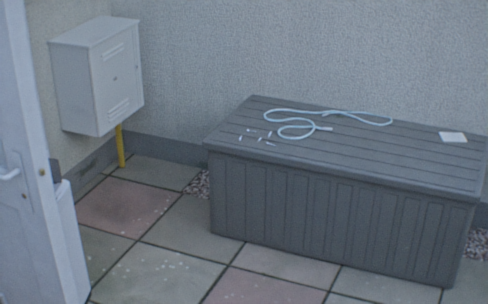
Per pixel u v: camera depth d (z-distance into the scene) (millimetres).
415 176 2462
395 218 2568
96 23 3052
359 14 2754
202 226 3091
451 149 2650
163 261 2855
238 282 2730
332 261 2819
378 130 2801
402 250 2632
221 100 3282
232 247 2948
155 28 3212
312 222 2749
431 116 2866
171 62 3282
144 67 3366
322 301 2623
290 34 2937
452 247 2525
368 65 2863
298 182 2663
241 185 2793
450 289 2663
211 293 2668
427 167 2521
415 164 2542
